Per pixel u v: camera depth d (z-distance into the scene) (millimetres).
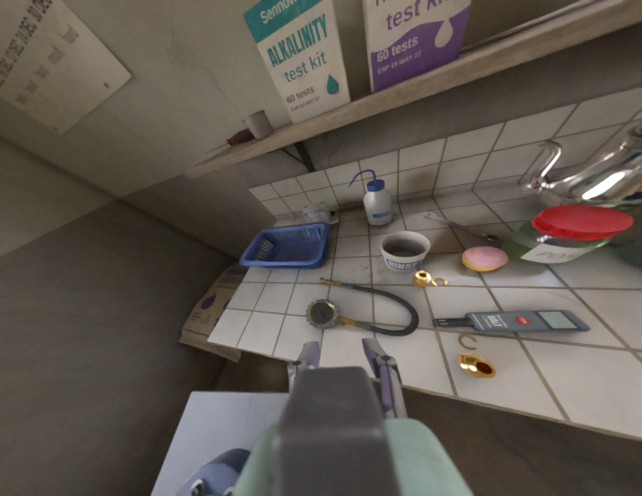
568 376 195
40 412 529
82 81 359
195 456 292
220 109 376
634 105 286
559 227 225
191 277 986
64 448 559
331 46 208
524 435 581
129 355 720
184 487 241
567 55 253
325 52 213
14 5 274
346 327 314
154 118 412
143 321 773
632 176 239
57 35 300
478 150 380
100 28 287
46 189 585
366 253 430
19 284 523
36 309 543
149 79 343
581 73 267
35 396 525
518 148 366
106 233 701
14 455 487
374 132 380
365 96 243
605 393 180
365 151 421
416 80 185
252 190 584
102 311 667
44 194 581
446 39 193
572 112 303
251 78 322
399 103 203
